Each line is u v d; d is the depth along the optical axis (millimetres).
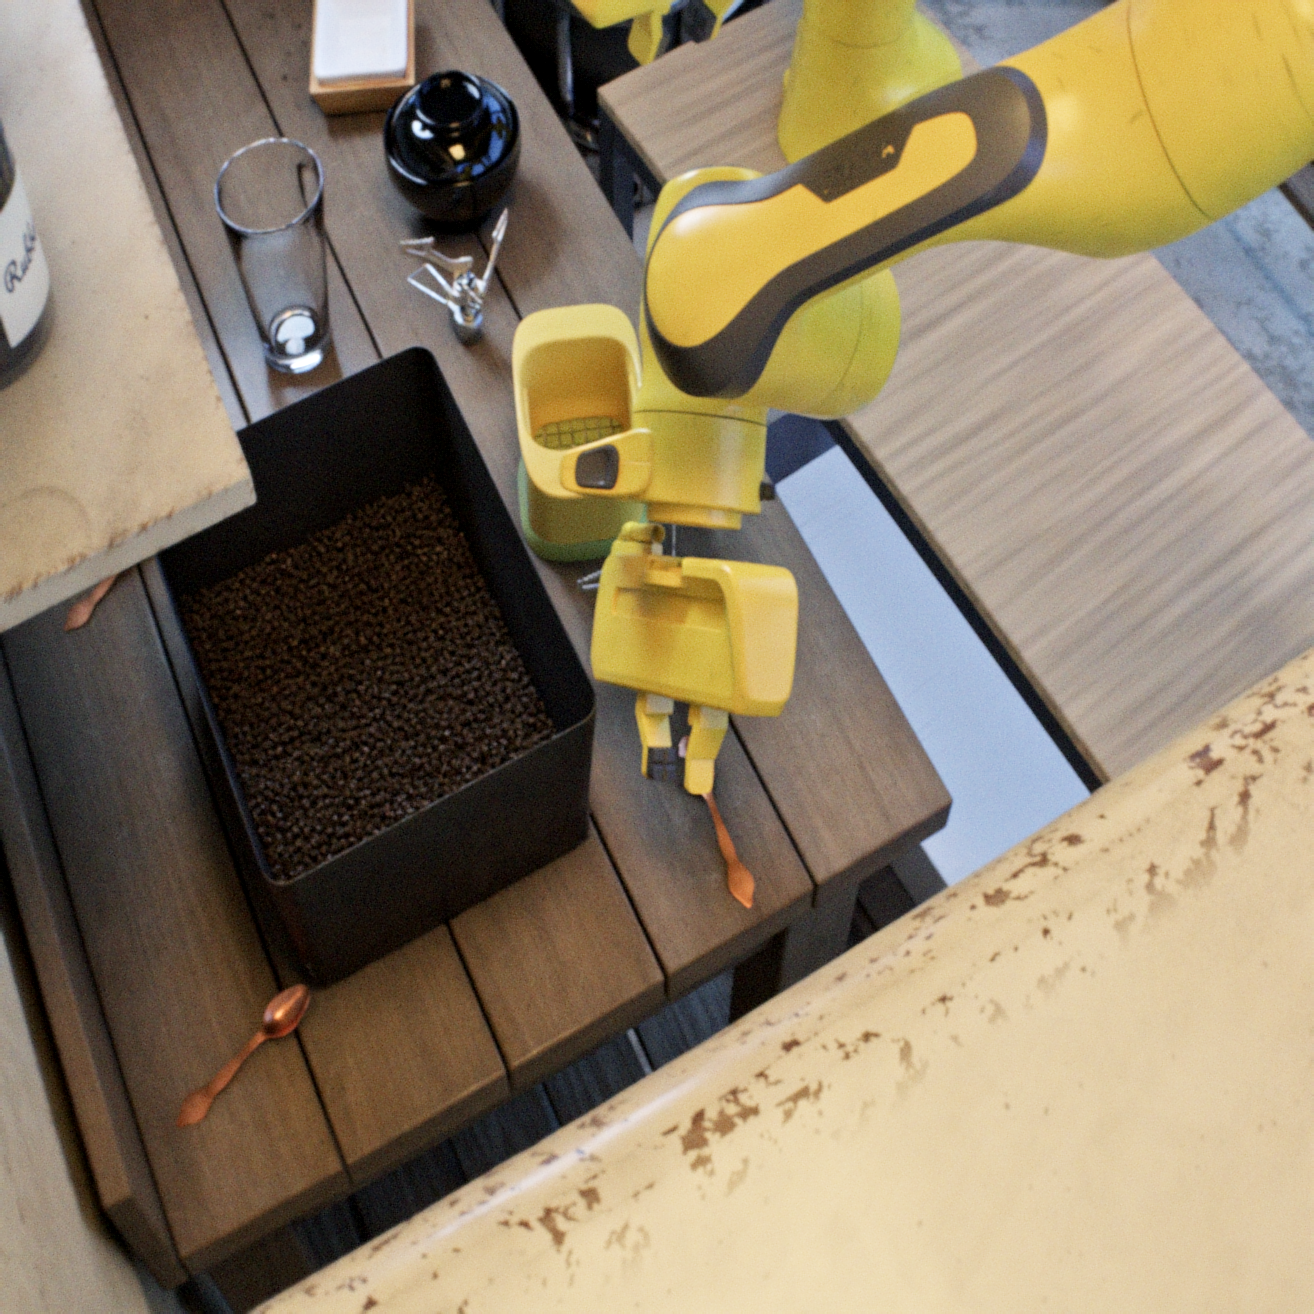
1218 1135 472
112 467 758
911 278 1582
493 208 1464
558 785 1084
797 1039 488
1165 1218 460
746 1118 474
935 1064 482
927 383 1520
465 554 1243
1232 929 504
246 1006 1103
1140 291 1585
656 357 951
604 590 1133
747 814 1183
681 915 1145
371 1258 461
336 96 1489
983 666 1979
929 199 841
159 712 1211
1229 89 781
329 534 1252
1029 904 509
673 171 1643
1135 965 498
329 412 1185
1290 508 1463
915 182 845
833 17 1516
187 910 1136
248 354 1378
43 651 1233
